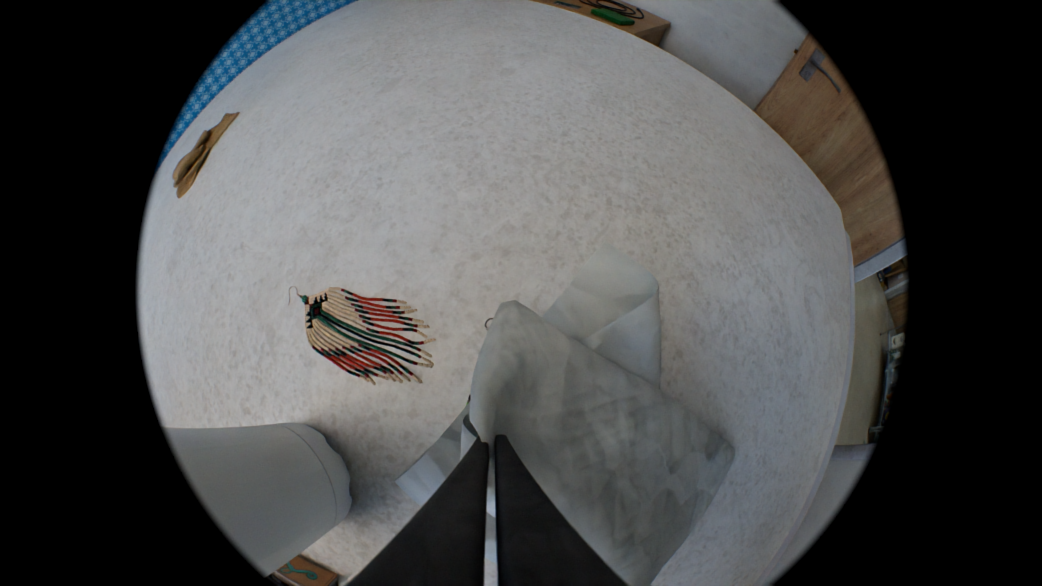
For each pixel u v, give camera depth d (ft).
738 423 0.495
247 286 0.497
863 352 3.753
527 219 0.606
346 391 0.461
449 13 1.032
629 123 0.756
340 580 0.299
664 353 0.537
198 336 0.428
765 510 0.410
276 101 0.742
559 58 0.868
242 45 0.742
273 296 0.499
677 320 0.562
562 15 1.095
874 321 4.207
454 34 0.912
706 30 1.973
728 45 1.946
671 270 0.599
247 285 0.498
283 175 0.607
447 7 1.080
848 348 0.603
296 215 0.568
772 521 0.393
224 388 0.407
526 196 0.625
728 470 0.457
